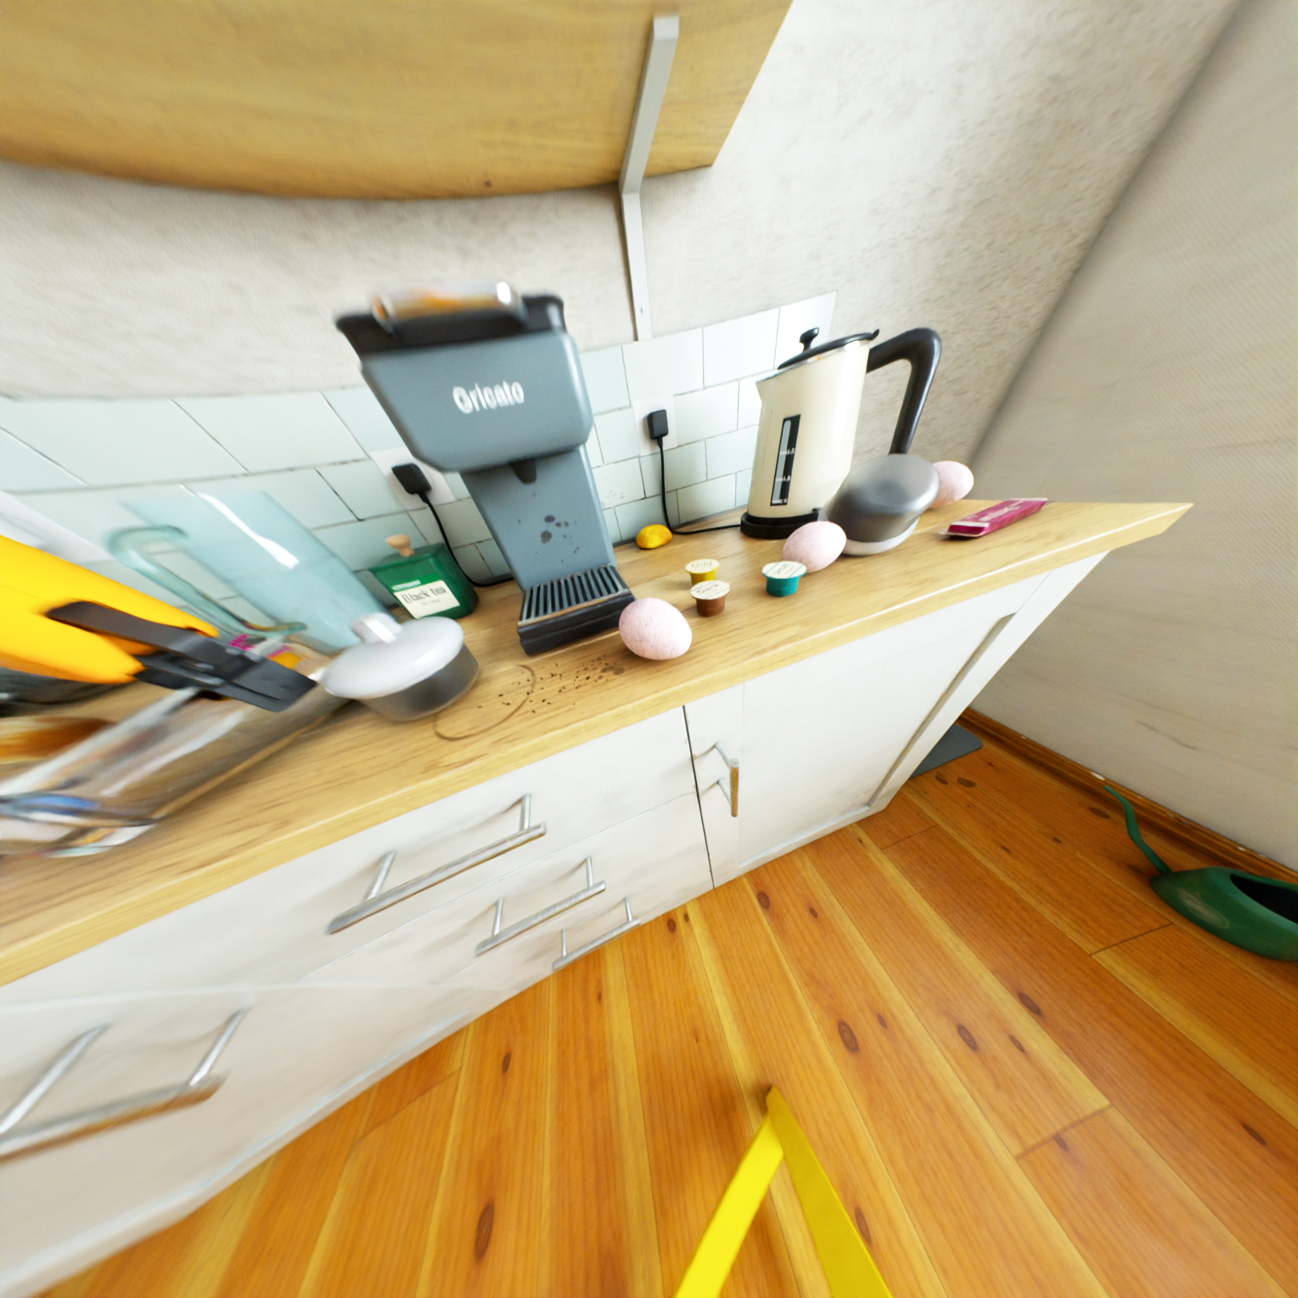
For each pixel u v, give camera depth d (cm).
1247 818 68.7
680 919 75.7
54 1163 36.7
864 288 54.0
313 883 25.6
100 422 39.1
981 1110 54.3
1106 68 51.4
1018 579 30.6
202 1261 61.1
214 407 40.0
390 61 27.0
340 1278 56.1
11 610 17.1
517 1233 54.0
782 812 58.5
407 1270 54.8
